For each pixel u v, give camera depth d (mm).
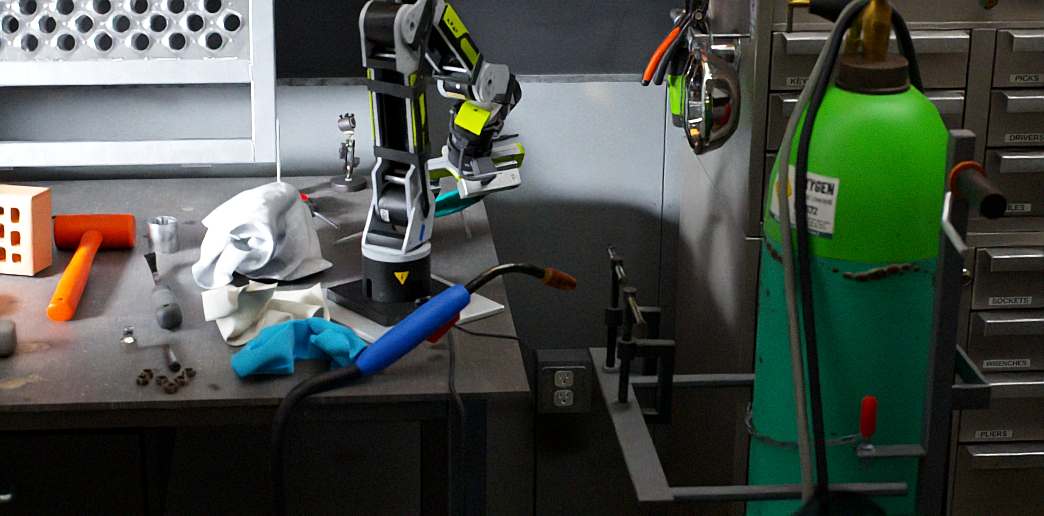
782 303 2355
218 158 3171
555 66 3478
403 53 2594
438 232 3054
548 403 3628
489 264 2921
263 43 3158
